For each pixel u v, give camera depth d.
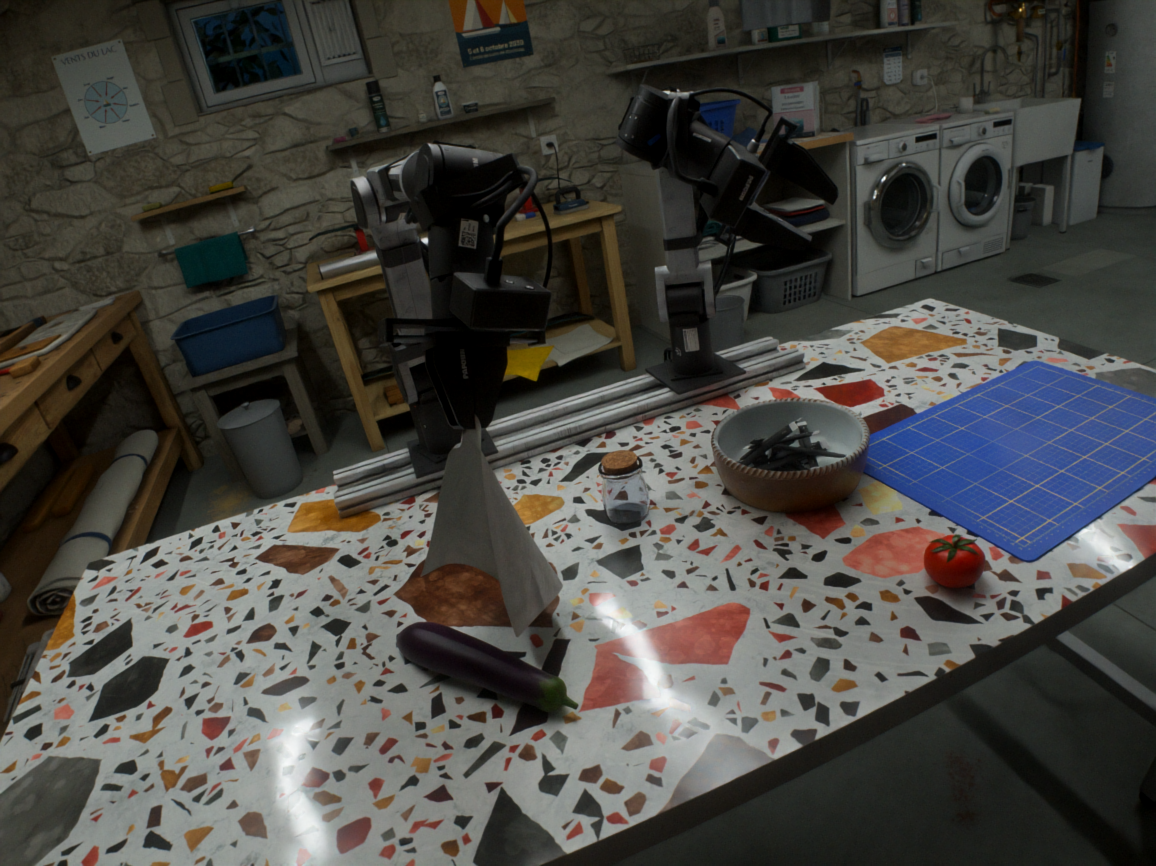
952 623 0.606
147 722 0.680
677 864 1.199
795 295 3.696
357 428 3.324
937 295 3.500
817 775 1.301
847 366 1.132
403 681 0.677
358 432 3.278
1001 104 4.058
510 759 0.572
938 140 3.437
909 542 0.717
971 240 3.793
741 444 0.938
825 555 0.727
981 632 0.588
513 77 3.164
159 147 2.774
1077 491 0.725
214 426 2.908
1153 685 1.280
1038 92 4.275
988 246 3.862
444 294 0.566
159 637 0.810
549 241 0.613
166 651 0.783
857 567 0.700
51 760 0.648
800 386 1.098
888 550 0.713
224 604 0.850
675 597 0.715
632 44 3.286
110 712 0.702
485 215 0.571
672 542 0.800
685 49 3.383
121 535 2.247
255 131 2.883
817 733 0.536
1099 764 1.168
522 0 3.035
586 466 0.997
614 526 0.851
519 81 3.181
